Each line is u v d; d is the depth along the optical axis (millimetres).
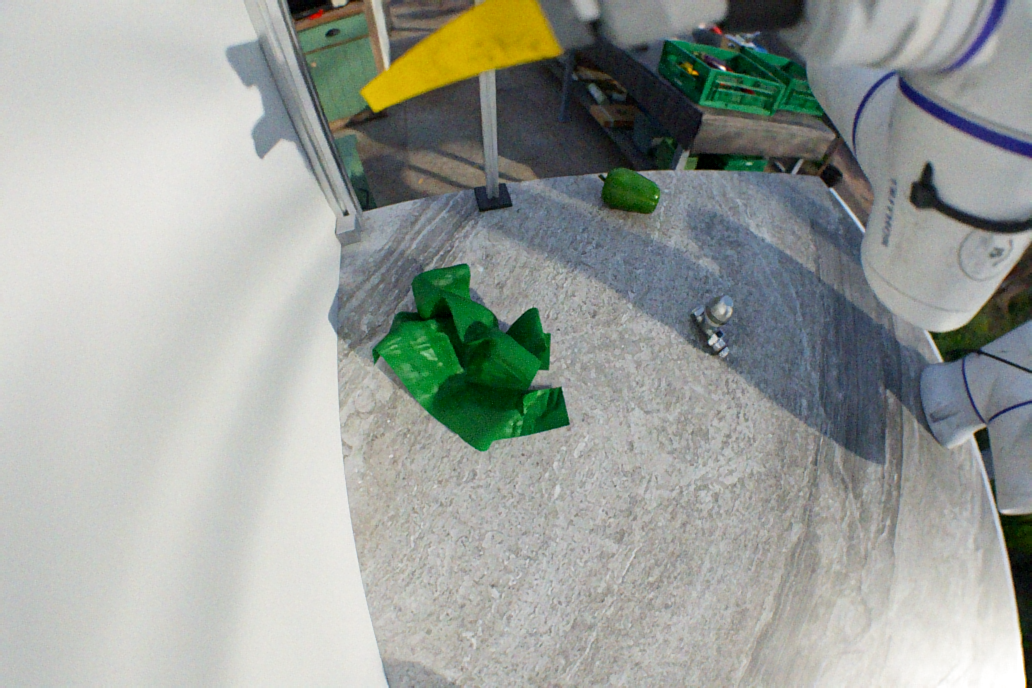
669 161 1414
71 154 81
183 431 163
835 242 622
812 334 505
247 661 130
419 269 560
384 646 309
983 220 63
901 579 282
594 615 333
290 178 388
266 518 225
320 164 469
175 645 90
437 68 117
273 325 318
